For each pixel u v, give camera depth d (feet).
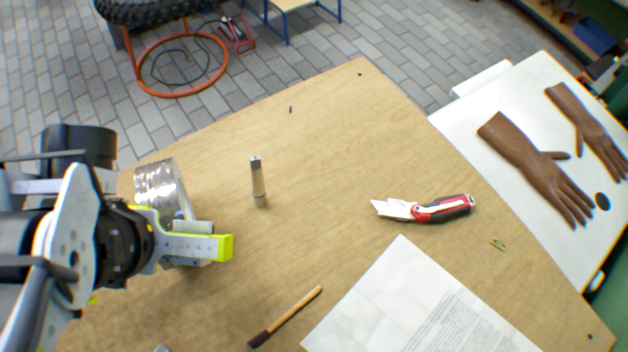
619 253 2.477
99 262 0.766
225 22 6.757
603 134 2.411
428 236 1.793
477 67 6.894
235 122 2.089
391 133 2.108
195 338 1.485
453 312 1.597
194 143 2.002
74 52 6.634
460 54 7.054
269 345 1.495
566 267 1.924
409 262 1.719
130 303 1.536
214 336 1.497
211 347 1.471
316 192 1.889
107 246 0.770
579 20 7.012
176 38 6.844
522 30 7.859
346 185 1.918
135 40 6.807
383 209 1.809
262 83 6.280
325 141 2.053
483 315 1.589
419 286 1.660
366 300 1.618
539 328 1.549
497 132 2.368
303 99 2.202
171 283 1.604
